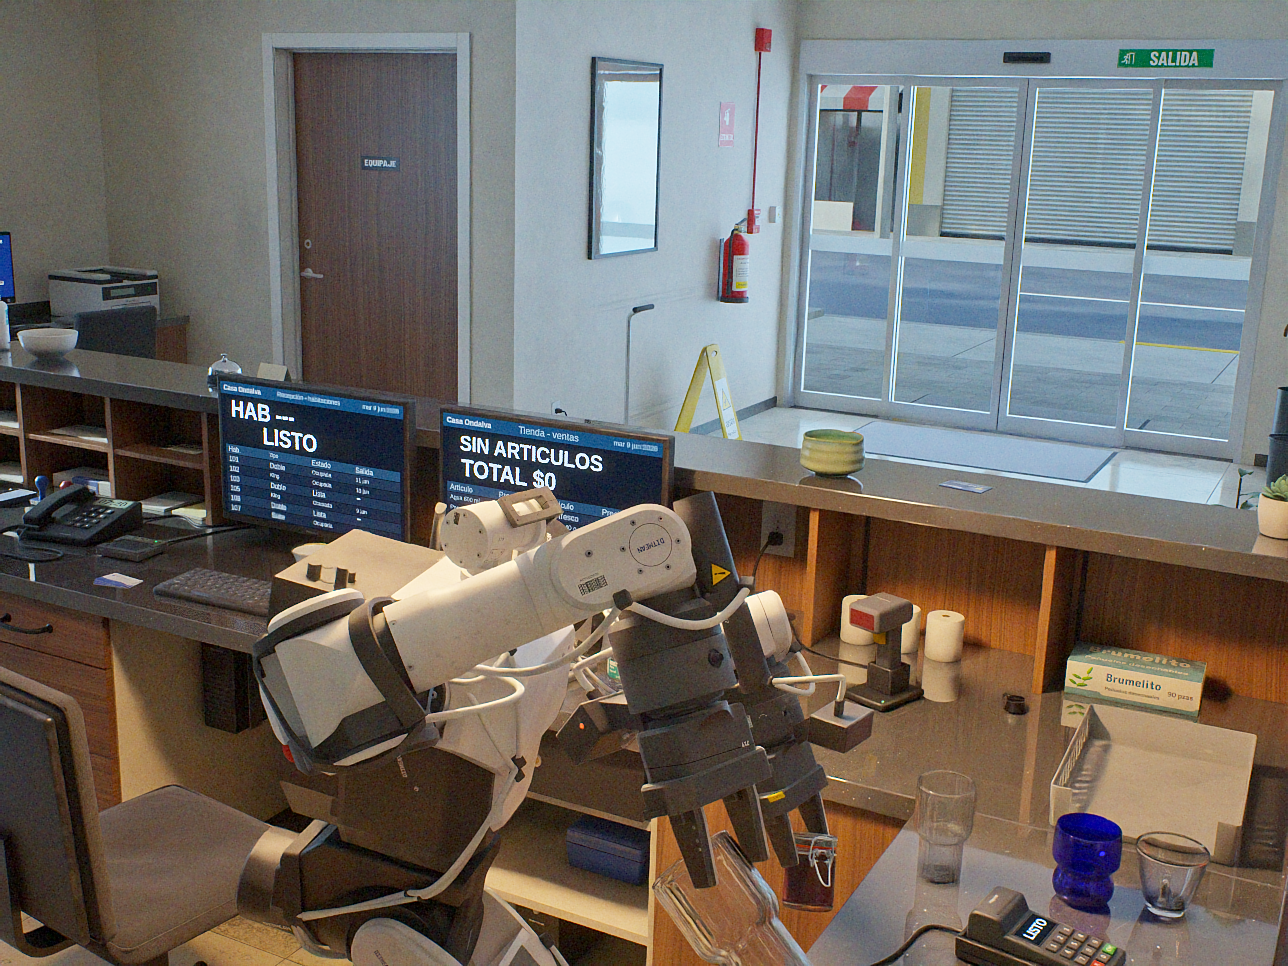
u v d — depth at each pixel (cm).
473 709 116.6
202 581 295.9
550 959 175.9
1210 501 724.5
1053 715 246.2
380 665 107.0
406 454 295.7
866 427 877.3
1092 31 802.6
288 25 673.3
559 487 279.3
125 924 236.3
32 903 232.5
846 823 221.5
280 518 315.7
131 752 305.3
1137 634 264.5
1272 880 193.4
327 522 309.5
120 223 750.1
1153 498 265.6
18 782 224.1
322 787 158.8
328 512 308.8
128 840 262.2
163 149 725.6
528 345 660.7
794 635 281.3
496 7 619.1
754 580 113.5
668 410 799.6
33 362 371.4
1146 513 254.8
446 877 152.7
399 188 675.8
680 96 760.0
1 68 686.7
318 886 166.1
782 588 297.1
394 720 108.3
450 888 161.6
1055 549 248.7
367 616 108.3
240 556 320.7
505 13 617.6
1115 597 265.1
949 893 187.5
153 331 641.8
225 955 308.9
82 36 724.9
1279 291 784.4
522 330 654.4
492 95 628.9
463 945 168.3
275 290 707.5
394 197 678.2
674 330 792.3
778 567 296.6
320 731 109.3
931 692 254.7
